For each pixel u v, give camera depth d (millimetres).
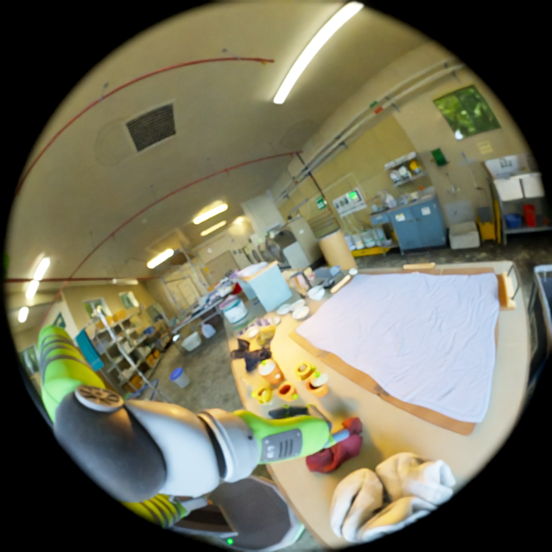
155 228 3336
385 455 118
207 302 3927
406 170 1951
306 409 171
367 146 2262
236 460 51
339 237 2951
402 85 741
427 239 1889
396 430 156
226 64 589
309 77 1102
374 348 388
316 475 138
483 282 234
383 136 1857
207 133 1645
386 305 518
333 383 368
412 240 2158
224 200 4662
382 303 543
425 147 1367
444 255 1598
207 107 1149
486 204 883
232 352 780
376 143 2071
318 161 3292
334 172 3337
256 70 815
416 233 2028
